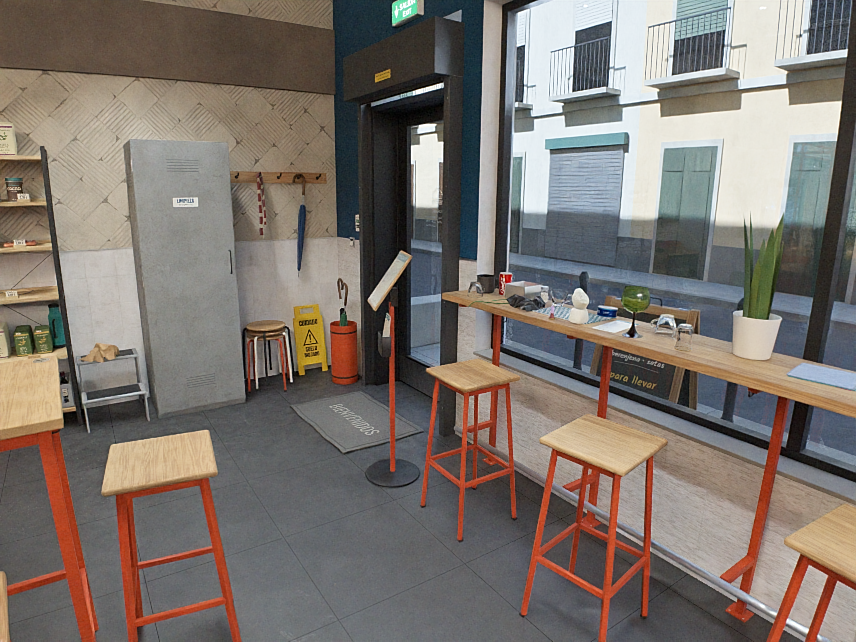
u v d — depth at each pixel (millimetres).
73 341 3753
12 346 3544
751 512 1961
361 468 3102
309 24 4230
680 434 2169
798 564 1272
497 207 3144
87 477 2927
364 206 4136
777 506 1877
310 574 2217
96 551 2311
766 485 1847
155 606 2007
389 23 3626
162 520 2560
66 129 3475
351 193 4409
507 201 3131
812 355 1841
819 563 1196
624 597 2088
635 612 2007
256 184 4263
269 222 4383
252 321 4469
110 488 1471
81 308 3742
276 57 4111
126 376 4001
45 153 3414
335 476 3009
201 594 2082
